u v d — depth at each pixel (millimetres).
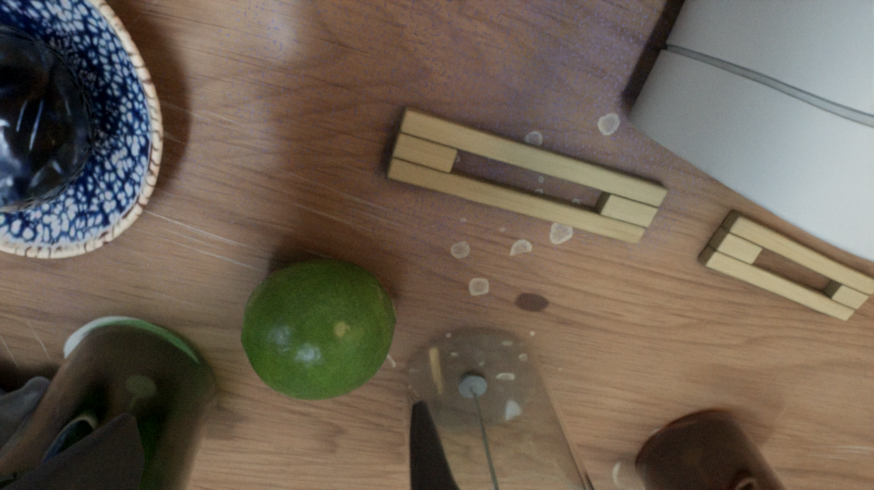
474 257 226
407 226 215
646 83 174
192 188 199
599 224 214
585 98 195
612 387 276
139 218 203
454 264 227
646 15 181
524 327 249
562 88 192
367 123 192
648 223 216
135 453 104
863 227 110
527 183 211
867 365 292
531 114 196
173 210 202
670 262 237
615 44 186
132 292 219
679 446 280
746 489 242
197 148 191
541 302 242
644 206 212
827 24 106
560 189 213
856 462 344
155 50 172
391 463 290
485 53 183
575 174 202
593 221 213
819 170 109
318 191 204
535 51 185
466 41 181
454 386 265
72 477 84
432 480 76
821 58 106
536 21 179
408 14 175
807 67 109
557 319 248
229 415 261
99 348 207
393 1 172
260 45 175
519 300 241
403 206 211
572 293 241
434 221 215
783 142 114
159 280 218
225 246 213
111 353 205
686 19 156
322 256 219
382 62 182
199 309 227
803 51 110
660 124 156
